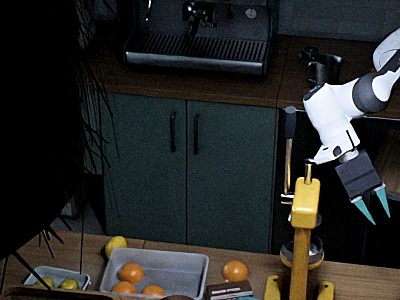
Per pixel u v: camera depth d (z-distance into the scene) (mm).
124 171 3882
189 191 3878
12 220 866
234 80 3702
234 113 3650
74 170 979
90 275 2647
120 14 4172
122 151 3832
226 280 2634
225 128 3692
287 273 2665
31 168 883
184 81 3689
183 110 3683
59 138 854
